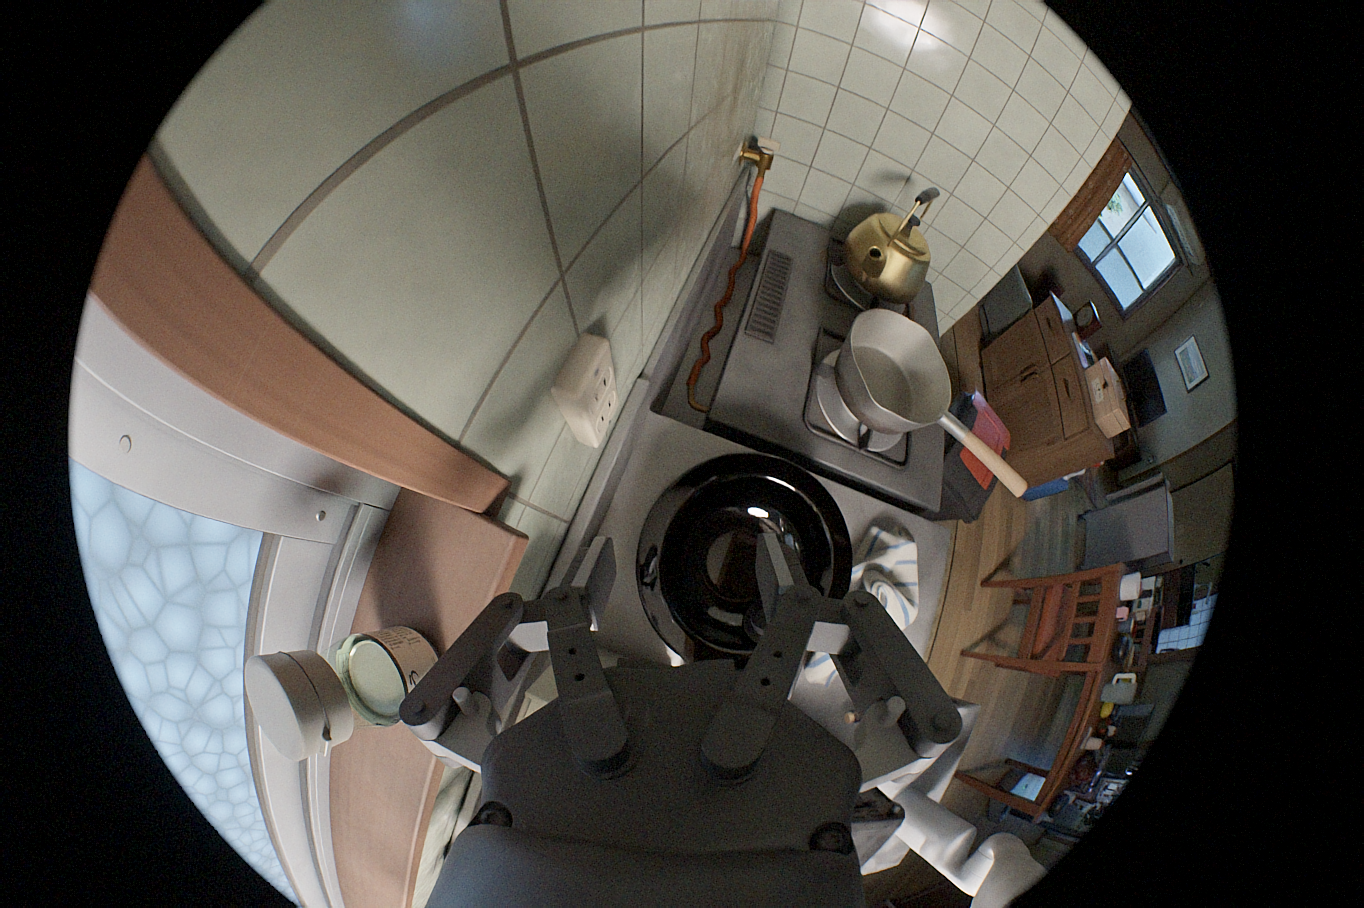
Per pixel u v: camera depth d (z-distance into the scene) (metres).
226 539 0.064
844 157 0.489
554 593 0.105
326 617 0.110
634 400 0.390
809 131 0.472
